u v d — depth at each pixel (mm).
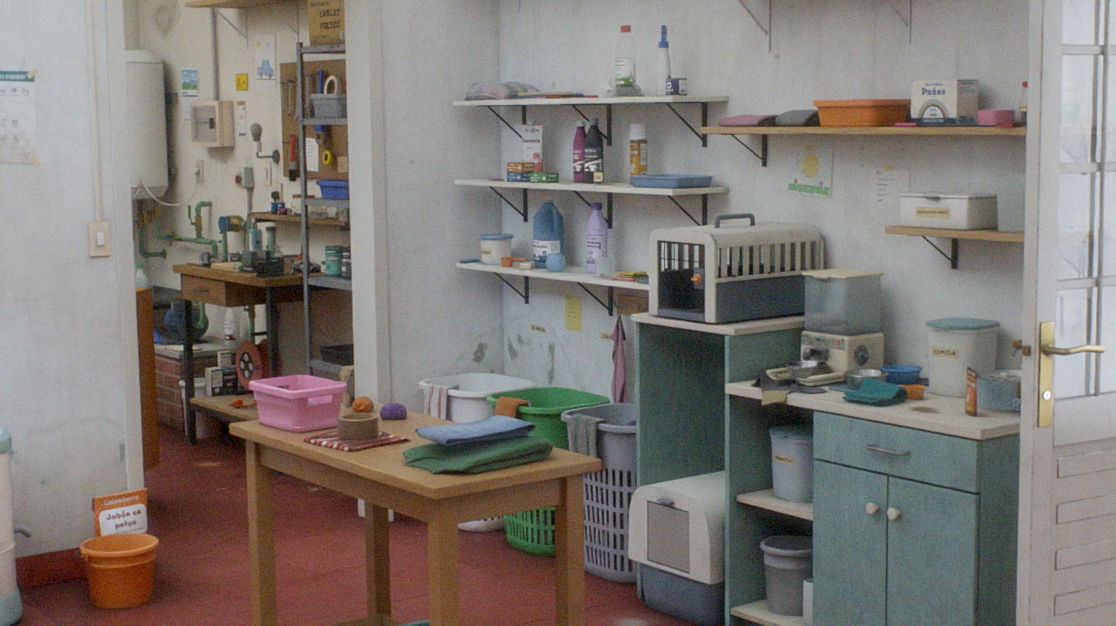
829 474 4544
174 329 8511
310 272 7359
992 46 4624
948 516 4223
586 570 5626
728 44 5464
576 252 6207
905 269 4942
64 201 5489
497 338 6610
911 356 4951
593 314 6157
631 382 6013
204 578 5623
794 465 4804
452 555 3631
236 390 7982
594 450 5421
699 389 5397
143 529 5625
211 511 6572
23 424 5472
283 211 7829
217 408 7645
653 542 5140
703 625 5023
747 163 5439
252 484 4311
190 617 5187
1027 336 3605
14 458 5464
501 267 6195
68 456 5576
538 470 3718
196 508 6625
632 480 5414
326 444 4000
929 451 4255
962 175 4744
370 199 6204
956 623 4231
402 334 6337
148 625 5112
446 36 6338
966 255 4756
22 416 5468
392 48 6198
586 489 5607
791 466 4812
